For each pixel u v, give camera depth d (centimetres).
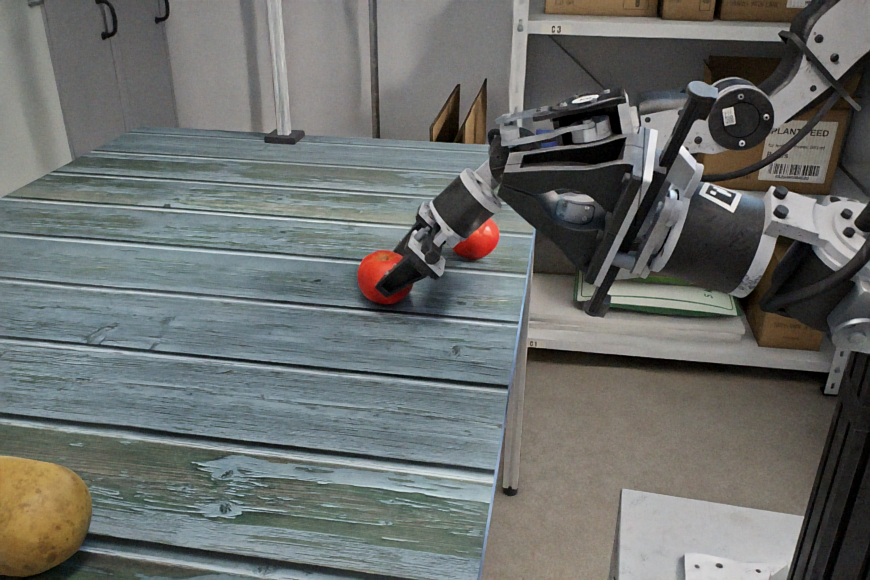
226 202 118.4
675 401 210.8
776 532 101.5
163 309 87.9
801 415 205.5
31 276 95.2
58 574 53.7
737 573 94.0
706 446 193.6
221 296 90.8
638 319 220.4
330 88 243.7
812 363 210.5
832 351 215.0
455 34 230.7
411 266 82.4
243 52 243.0
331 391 73.7
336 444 66.6
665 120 74.0
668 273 44.9
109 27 211.0
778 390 215.8
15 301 89.4
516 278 95.6
